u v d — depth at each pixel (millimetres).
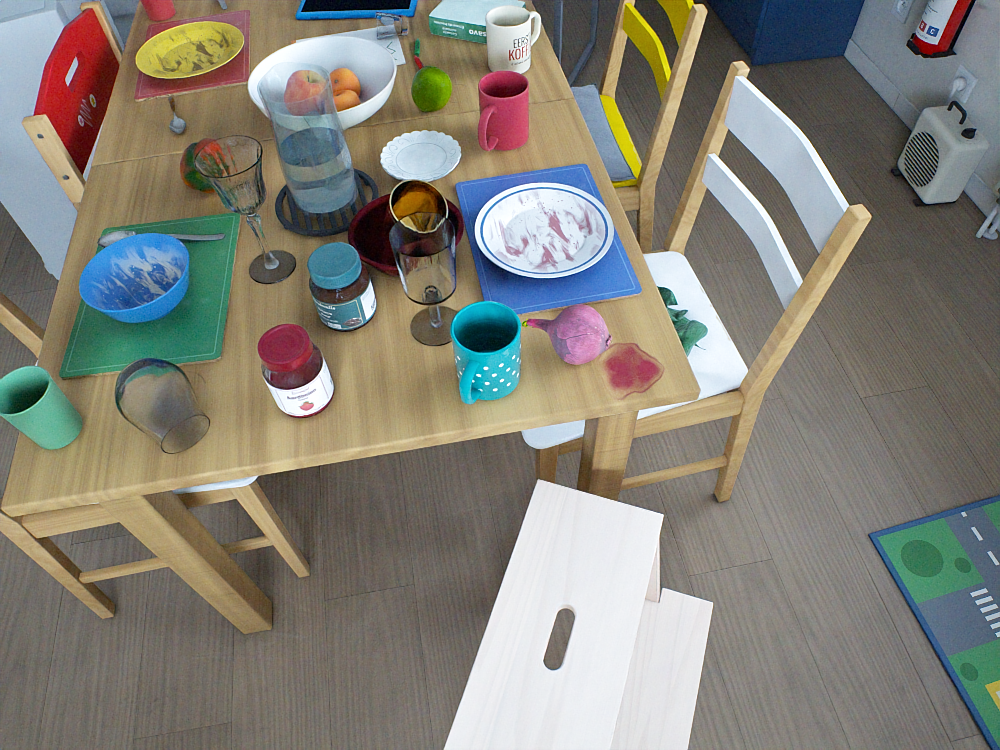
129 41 1427
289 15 1464
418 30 1407
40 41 1537
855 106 2482
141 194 1129
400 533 1573
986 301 1925
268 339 802
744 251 2063
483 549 1545
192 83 1309
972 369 1790
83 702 1373
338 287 879
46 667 1414
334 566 1531
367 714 1351
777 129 1081
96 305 911
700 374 1253
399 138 1153
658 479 1430
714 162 1246
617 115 1721
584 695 898
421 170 1114
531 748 864
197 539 1129
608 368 894
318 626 1455
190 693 1381
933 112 2063
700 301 1355
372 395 881
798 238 2090
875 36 2489
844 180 2242
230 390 891
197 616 1472
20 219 1826
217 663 1414
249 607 1333
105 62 1466
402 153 1141
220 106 1270
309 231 1040
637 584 982
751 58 2670
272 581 1514
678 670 1175
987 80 2034
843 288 1967
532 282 978
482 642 942
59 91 1267
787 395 1760
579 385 881
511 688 906
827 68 2631
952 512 1552
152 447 844
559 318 869
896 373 1790
